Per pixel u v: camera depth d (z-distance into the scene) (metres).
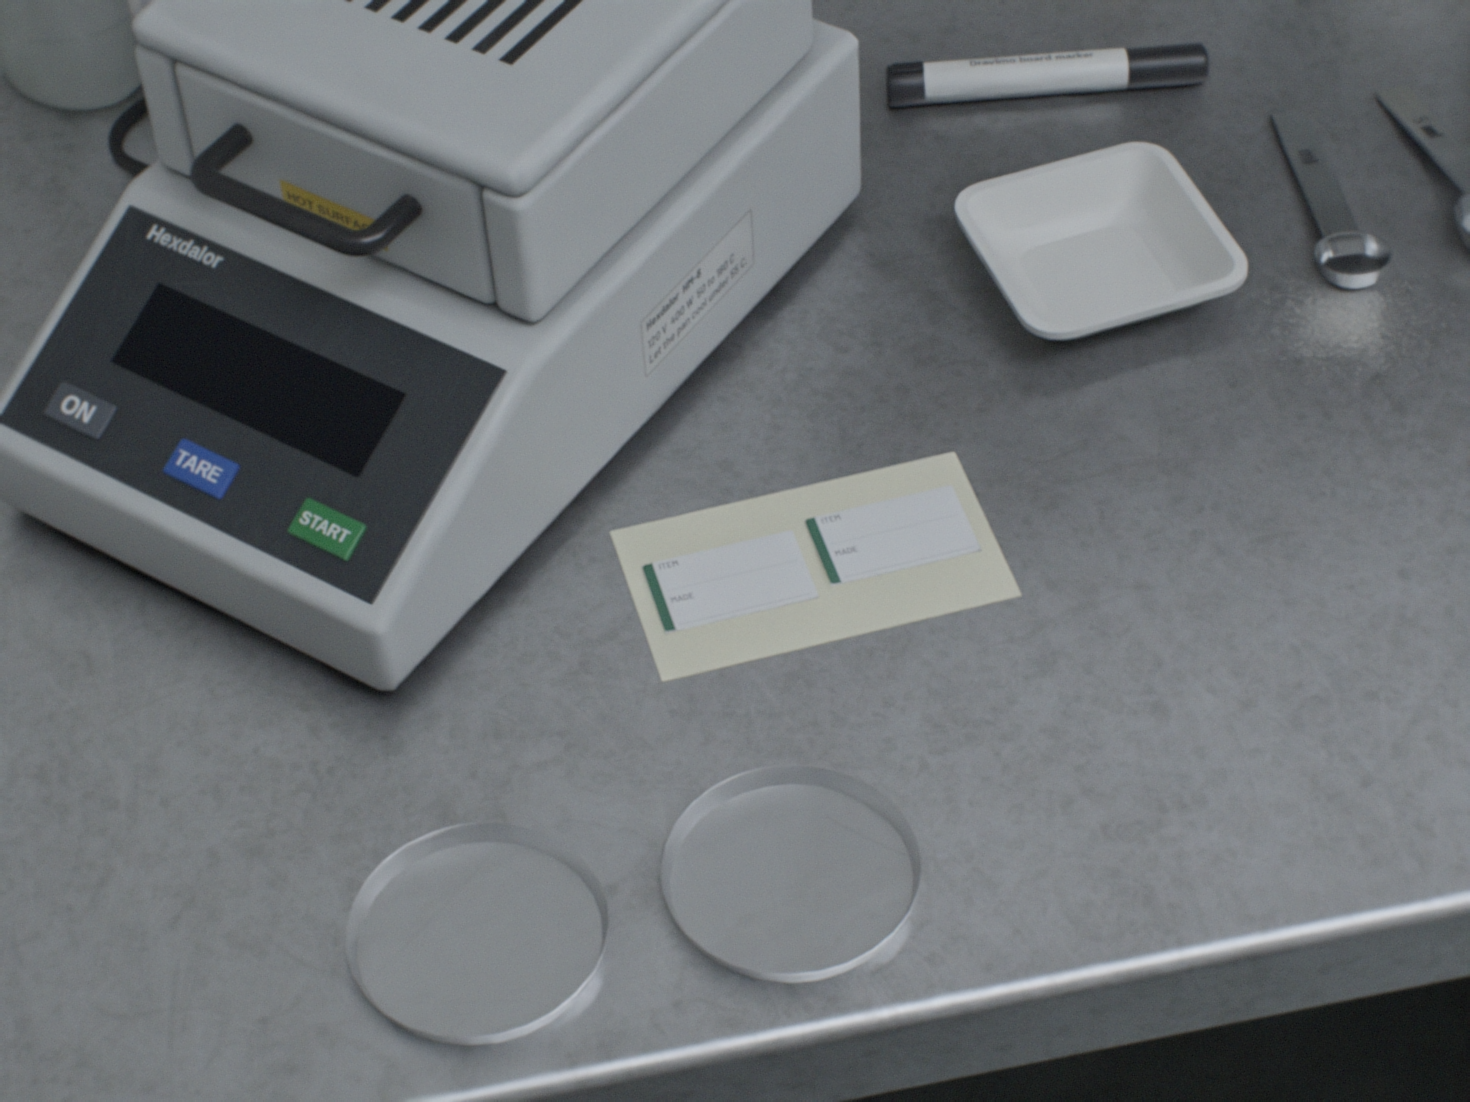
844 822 1.079
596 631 1.147
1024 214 1.283
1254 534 1.166
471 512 1.113
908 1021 1.026
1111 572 1.156
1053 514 1.178
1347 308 1.250
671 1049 1.018
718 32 1.149
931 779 1.091
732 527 1.180
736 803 1.087
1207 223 1.254
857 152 1.275
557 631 1.148
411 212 1.106
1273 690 1.113
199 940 1.057
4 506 1.206
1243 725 1.102
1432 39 1.368
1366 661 1.120
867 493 1.189
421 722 1.120
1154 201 1.286
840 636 1.139
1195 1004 1.052
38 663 1.148
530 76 1.104
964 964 1.036
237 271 1.161
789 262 1.260
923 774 1.093
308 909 1.064
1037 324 1.216
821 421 1.218
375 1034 1.027
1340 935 1.042
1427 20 1.377
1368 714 1.103
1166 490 1.184
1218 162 1.316
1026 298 1.254
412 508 1.104
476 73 1.106
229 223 1.171
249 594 1.126
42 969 1.051
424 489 1.105
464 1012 1.031
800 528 1.178
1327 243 1.266
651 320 1.174
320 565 1.106
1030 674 1.123
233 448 1.134
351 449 1.119
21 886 1.076
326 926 1.059
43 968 1.052
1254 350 1.235
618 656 1.138
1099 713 1.109
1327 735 1.097
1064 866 1.062
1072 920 1.047
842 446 1.208
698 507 1.189
